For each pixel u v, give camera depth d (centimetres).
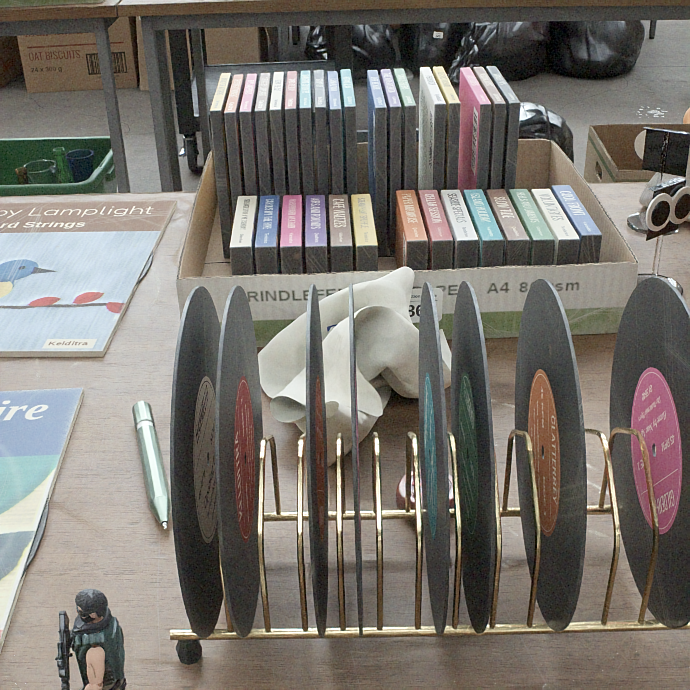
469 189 89.2
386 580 53.1
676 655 47.9
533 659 48.0
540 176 100.3
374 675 47.4
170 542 56.2
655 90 387.8
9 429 65.6
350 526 57.1
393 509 58.3
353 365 40.4
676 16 204.9
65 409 67.6
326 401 65.2
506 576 53.2
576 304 74.4
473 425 44.7
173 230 95.8
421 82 91.2
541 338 47.1
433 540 46.8
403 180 85.8
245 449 47.9
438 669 47.7
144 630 50.3
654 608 48.0
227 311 42.9
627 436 52.4
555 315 43.5
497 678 47.1
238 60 392.1
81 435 65.7
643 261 87.3
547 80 402.9
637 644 48.6
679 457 43.7
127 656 48.8
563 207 80.3
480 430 42.1
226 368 42.0
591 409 67.0
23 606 51.9
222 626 50.5
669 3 199.6
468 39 392.1
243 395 47.8
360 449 63.7
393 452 63.3
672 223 79.4
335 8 200.4
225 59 391.9
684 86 392.5
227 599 40.8
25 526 56.9
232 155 82.7
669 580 45.5
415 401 68.4
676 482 44.2
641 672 47.1
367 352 64.7
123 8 200.1
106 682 39.2
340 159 83.3
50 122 368.2
